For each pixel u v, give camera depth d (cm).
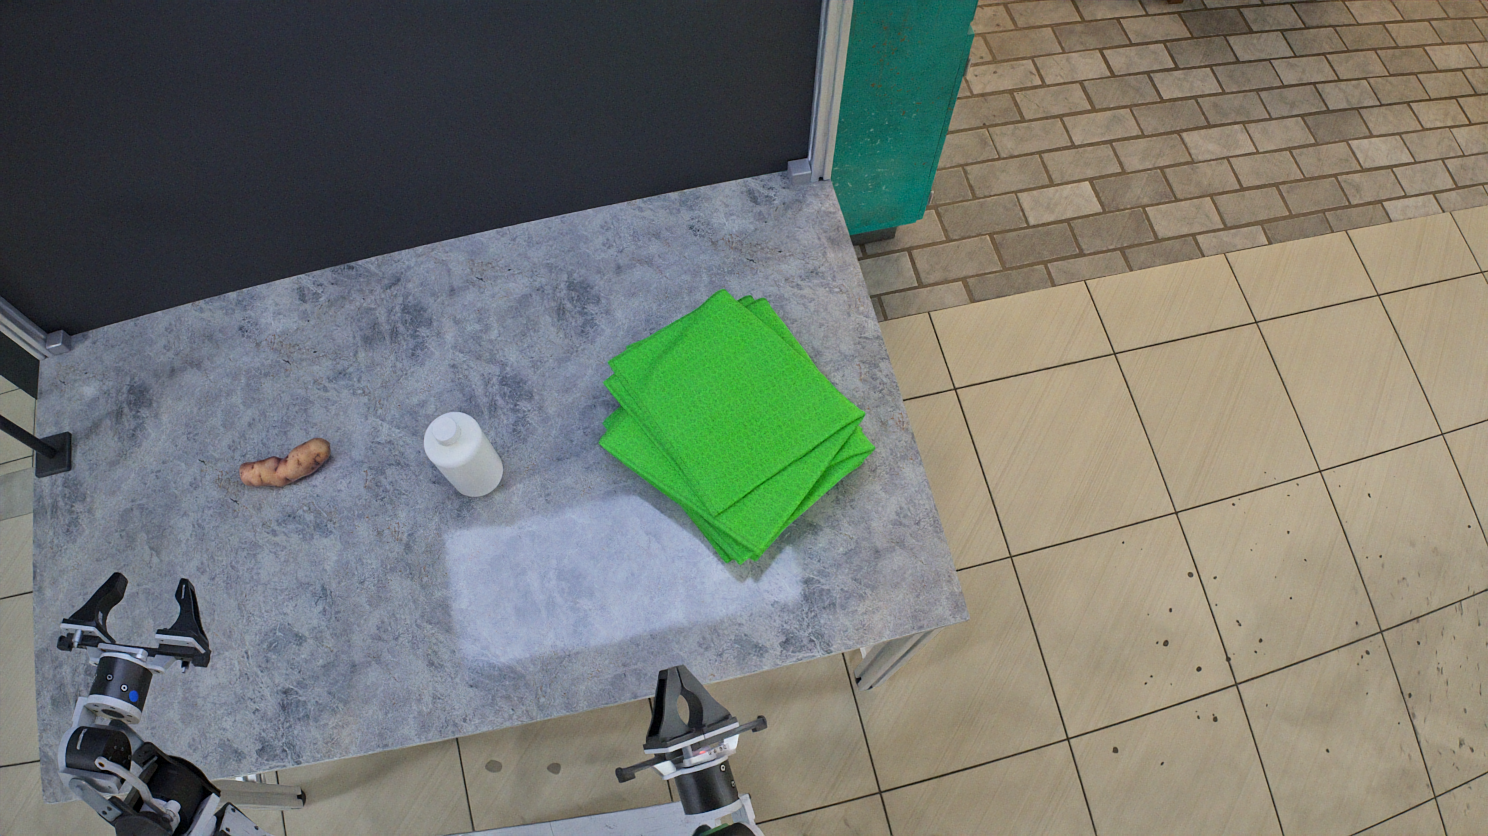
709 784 93.1
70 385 134.5
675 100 127.9
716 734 95.6
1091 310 232.3
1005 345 228.4
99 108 99.9
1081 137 251.5
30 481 212.3
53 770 113.9
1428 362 229.3
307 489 129.3
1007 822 190.0
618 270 142.0
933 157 207.9
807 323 139.3
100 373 135.3
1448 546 211.4
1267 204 245.5
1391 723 196.4
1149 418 222.3
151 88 100.1
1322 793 191.1
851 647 123.0
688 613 124.3
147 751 86.8
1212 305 233.5
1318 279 237.2
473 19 105.9
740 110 133.0
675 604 124.7
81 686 118.3
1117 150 250.1
